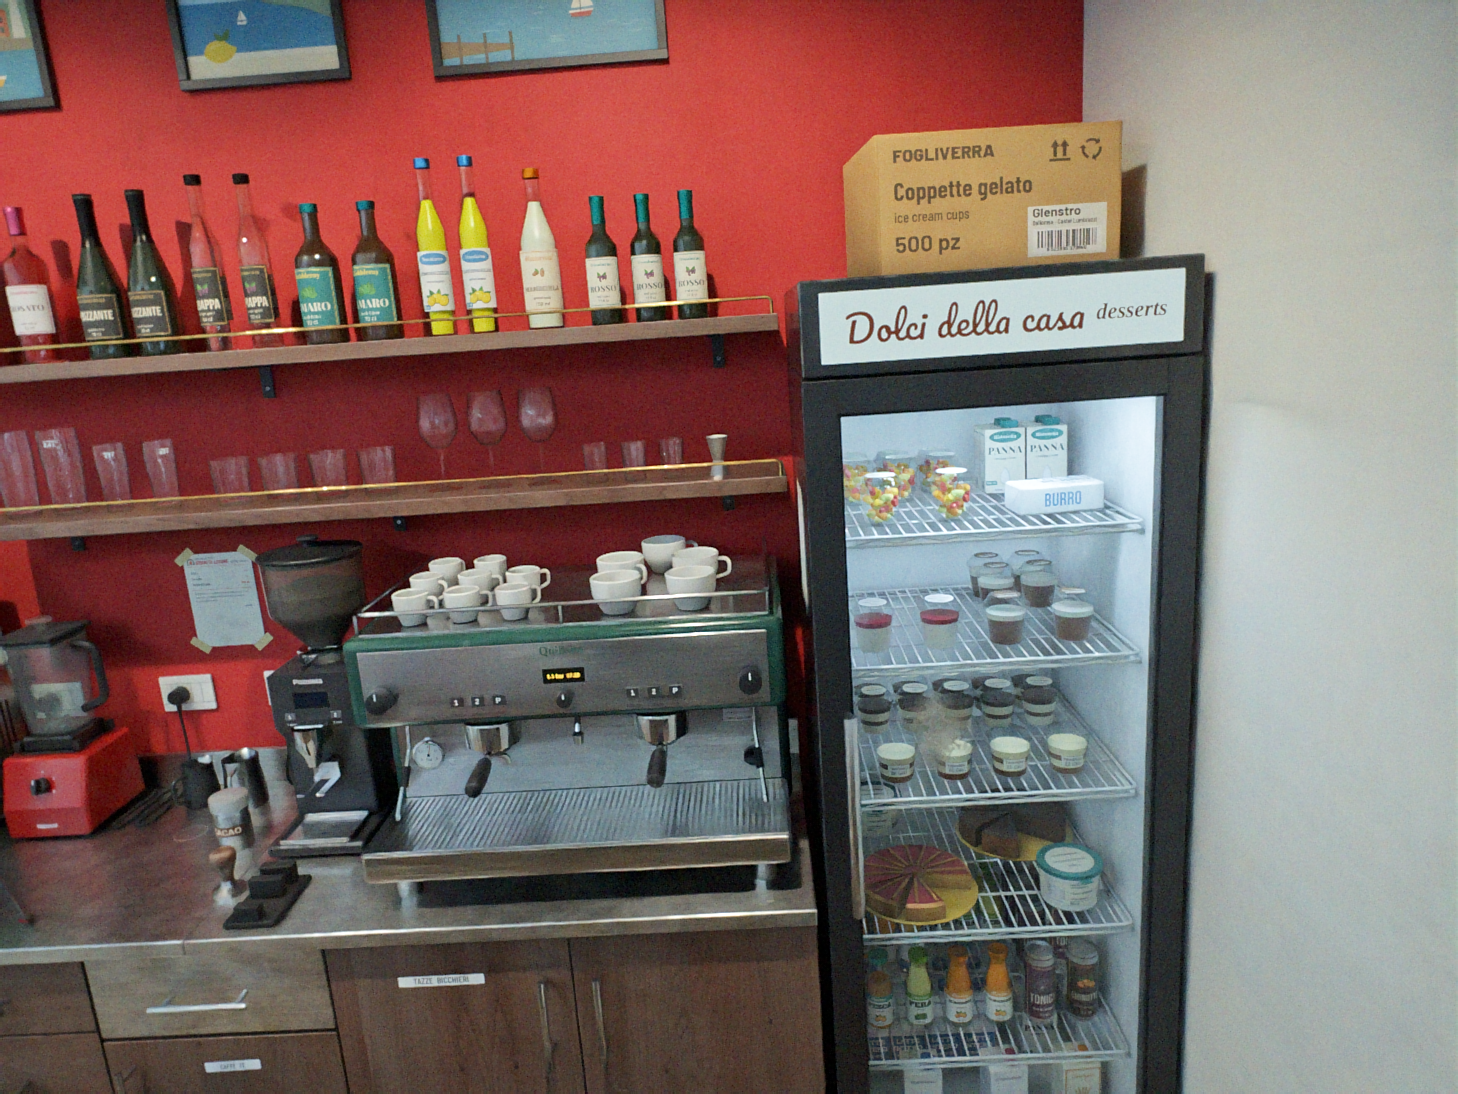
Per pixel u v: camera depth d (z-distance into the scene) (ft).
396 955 5.420
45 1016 5.550
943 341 4.627
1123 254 5.692
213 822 6.709
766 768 5.963
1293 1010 4.288
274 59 6.212
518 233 6.447
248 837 6.322
